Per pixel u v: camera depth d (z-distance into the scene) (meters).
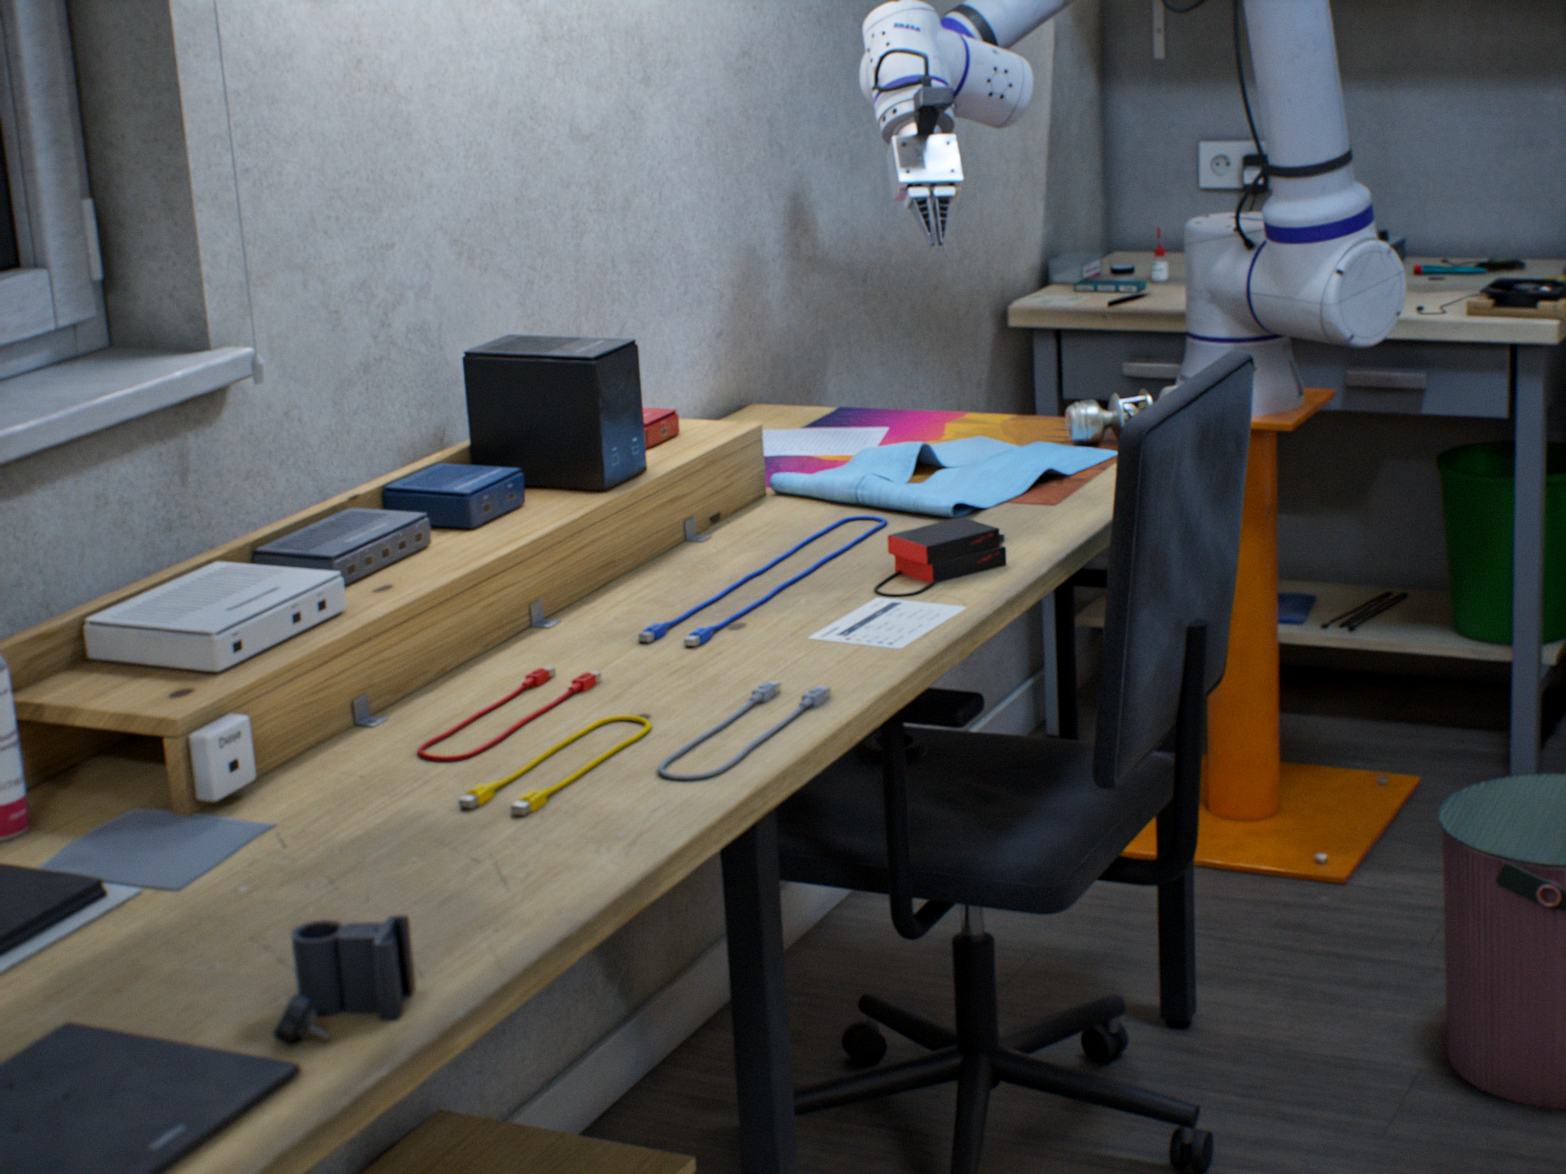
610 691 2.618
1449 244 4.822
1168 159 5.004
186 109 2.685
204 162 2.716
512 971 2.002
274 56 2.805
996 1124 3.472
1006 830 3.186
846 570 2.974
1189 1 4.906
